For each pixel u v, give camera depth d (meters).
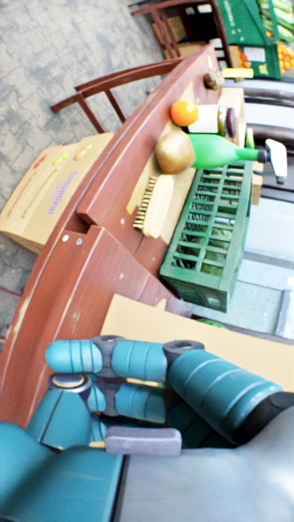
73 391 0.111
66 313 0.205
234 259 0.428
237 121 0.654
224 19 0.846
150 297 0.387
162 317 0.245
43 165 0.843
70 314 0.211
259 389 0.060
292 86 1.278
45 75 0.756
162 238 0.477
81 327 0.230
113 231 0.316
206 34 2.015
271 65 1.225
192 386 0.084
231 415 0.056
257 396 0.057
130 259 0.300
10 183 0.837
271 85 1.364
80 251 0.232
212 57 0.576
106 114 1.271
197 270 0.450
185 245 0.487
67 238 0.263
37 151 0.920
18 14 0.366
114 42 1.031
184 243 0.490
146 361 0.117
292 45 2.665
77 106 1.037
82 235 0.255
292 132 0.871
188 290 0.536
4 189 0.816
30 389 0.175
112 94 0.958
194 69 0.449
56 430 0.067
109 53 1.049
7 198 0.844
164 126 0.379
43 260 0.262
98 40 0.910
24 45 0.541
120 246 0.272
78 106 1.043
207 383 0.078
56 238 0.271
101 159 0.319
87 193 0.275
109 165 0.288
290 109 1.134
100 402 0.121
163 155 0.332
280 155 0.335
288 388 0.160
